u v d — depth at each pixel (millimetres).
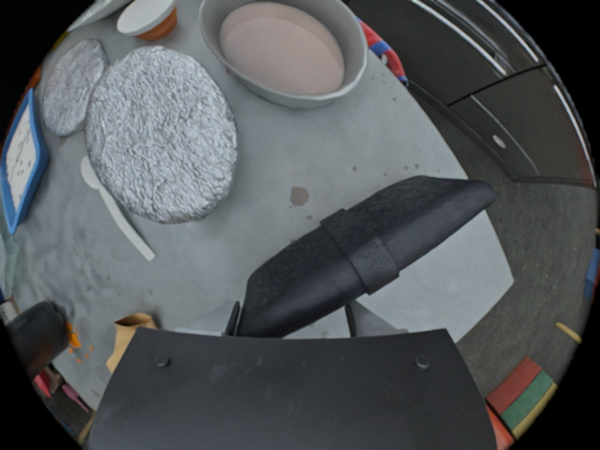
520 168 846
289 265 150
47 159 172
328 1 136
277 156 189
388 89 182
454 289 212
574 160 448
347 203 196
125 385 64
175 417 58
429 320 216
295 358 83
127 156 143
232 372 77
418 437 52
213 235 197
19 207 154
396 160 191
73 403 928
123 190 146
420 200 131
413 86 880
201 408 63
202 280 202
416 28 553
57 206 186
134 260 198
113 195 147
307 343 90
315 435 57
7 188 161
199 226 195
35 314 159
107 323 208
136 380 67
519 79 434
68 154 179
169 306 205
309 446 53
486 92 618
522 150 731
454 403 60
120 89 134
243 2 155
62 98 156
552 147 542
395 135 188
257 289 152
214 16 146
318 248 147
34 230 189
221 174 147
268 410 64
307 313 120
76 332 209
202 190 147
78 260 196
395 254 117
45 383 623
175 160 145
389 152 190
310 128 186
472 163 982
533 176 804
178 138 143
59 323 189
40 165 161
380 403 65
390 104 184
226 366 79
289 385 73
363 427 58
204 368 77
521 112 557
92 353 214
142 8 124
